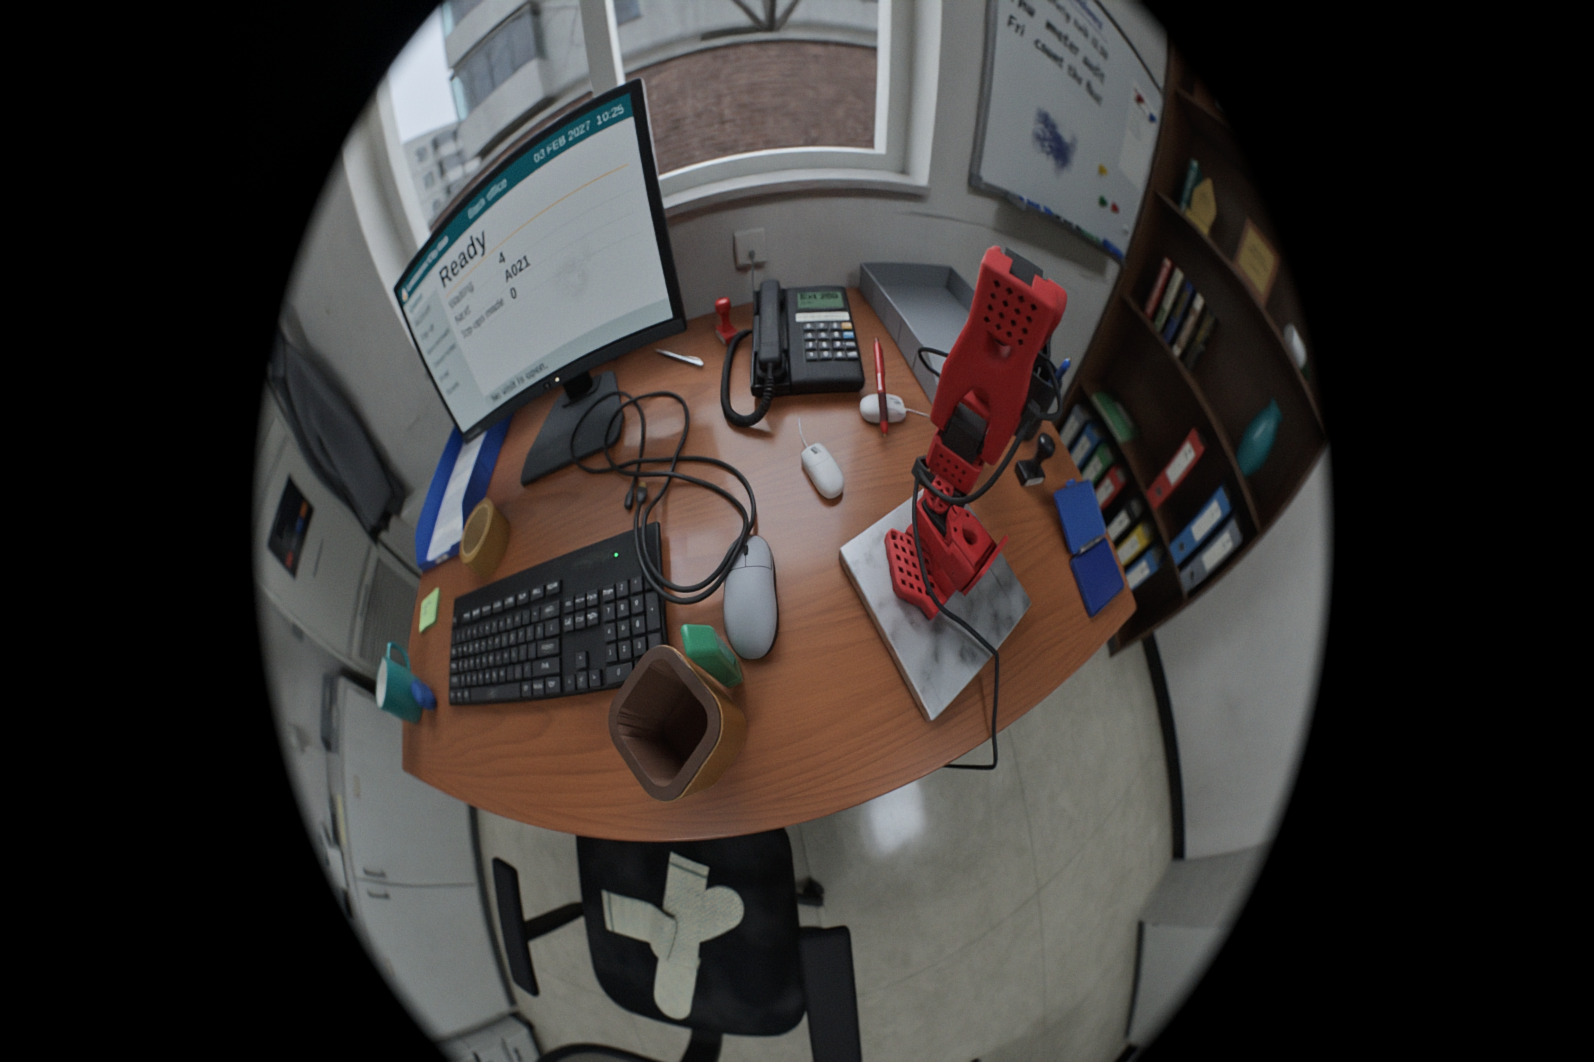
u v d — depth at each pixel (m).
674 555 0.361
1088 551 0.320
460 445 0.509
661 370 0.520
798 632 0.318
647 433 0.451
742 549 0.330
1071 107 0.222
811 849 0.772
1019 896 0.580
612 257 0.309
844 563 0.336
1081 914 0.437
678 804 0.246
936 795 0.811
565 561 0.337
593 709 0.283
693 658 0.195
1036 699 0.263
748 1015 0.265
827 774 0.258
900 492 0.384
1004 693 0.272
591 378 0.496
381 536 0.538
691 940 0.334
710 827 0.237
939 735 0.263
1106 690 0.837
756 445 0.426
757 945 0.343
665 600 0.337
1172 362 0.538
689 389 0.488
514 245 0.234
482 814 0.683
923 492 0.332
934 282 0.619
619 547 0.343
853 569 0.324
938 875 0.688
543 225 0.239
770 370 0.419
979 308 0.152
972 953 0.518
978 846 0.707
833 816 0.815
